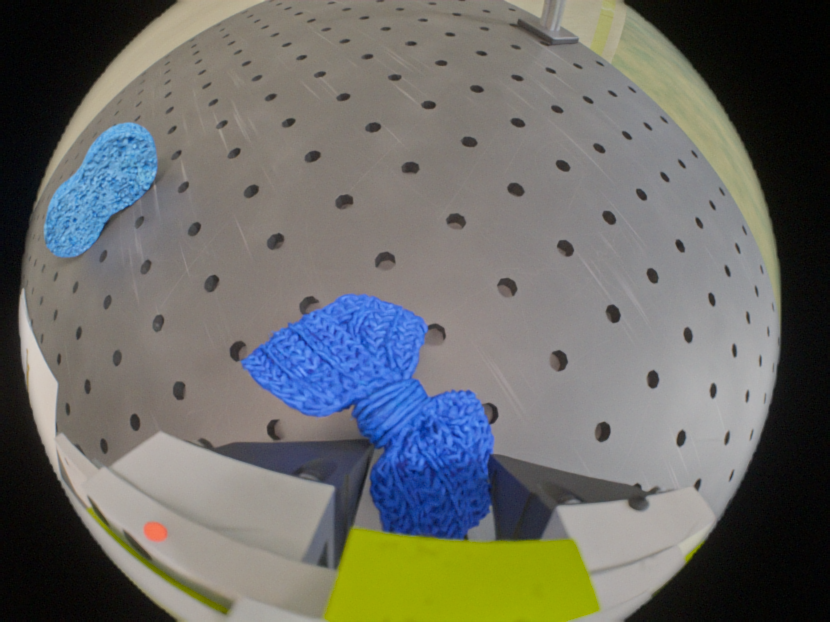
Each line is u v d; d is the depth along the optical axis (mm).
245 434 175
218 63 295
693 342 179
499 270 198
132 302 202
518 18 289
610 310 197
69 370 187
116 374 186
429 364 184
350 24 300
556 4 234
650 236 204
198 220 219
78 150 293
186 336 193
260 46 298
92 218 204
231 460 58
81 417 175
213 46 319
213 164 236
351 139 234
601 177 219
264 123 246
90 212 196
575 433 168
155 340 193
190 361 188
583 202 212
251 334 192
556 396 175
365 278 200
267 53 289
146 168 215
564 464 164
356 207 215
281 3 358
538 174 220
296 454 80
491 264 200
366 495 164
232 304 198
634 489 63
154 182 237
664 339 181
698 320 183
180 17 352
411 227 209
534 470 92
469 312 191
